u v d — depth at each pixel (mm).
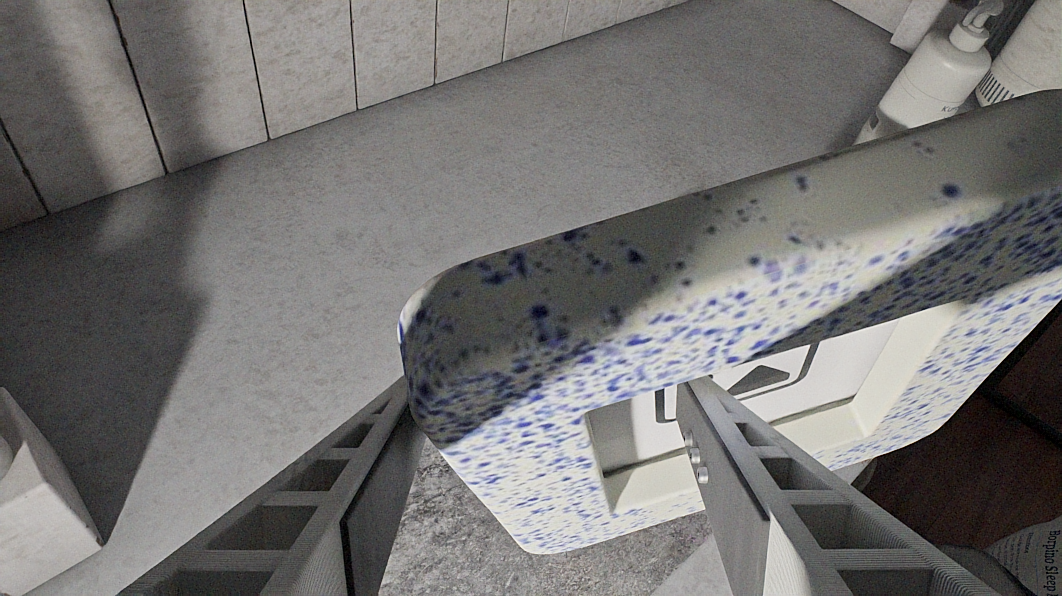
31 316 491
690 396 128
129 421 452
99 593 383
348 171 641
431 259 584
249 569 73
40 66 480
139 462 435
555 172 684
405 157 666
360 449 103
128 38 508
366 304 543
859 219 103
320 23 608
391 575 412
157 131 570
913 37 959
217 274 541
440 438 118
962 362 156
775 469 100
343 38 634
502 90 764
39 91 490
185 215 576
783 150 769
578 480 156
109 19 490
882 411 175
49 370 466
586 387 116
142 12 503
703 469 114
